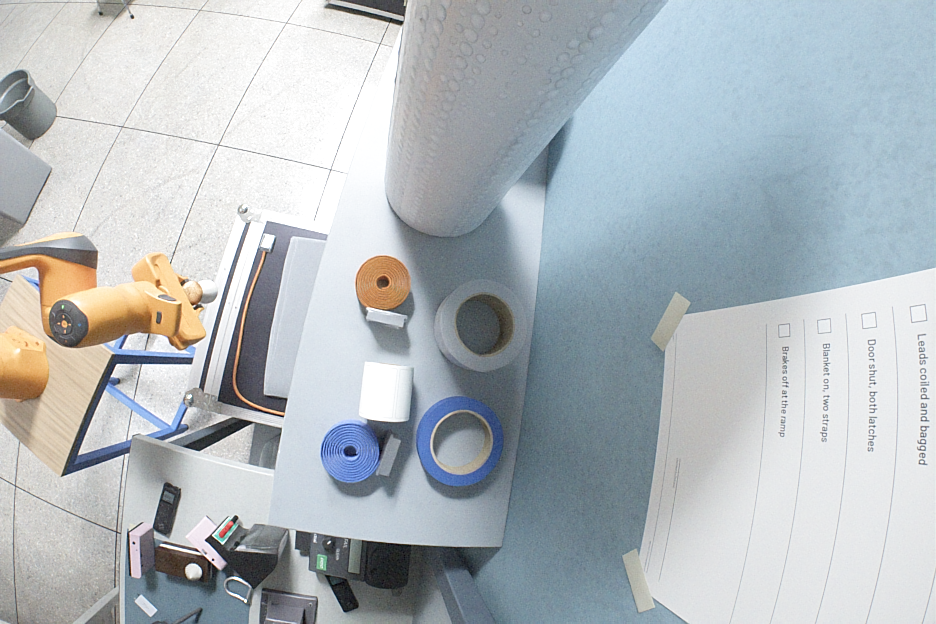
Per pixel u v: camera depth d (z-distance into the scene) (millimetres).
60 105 1336
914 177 98
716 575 150
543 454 387
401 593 620
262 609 523
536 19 162
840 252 135
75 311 340
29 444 530
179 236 1438
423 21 202
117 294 415
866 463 99
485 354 446
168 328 493
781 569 117
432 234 485
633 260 315
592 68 202
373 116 510
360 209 471
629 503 240
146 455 547
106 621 758
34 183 1167
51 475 986
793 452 136
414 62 238
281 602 539
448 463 424
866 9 113
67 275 371
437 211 413
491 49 188
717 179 230
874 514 88
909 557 66
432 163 323
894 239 107
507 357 429
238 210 937
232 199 1551
